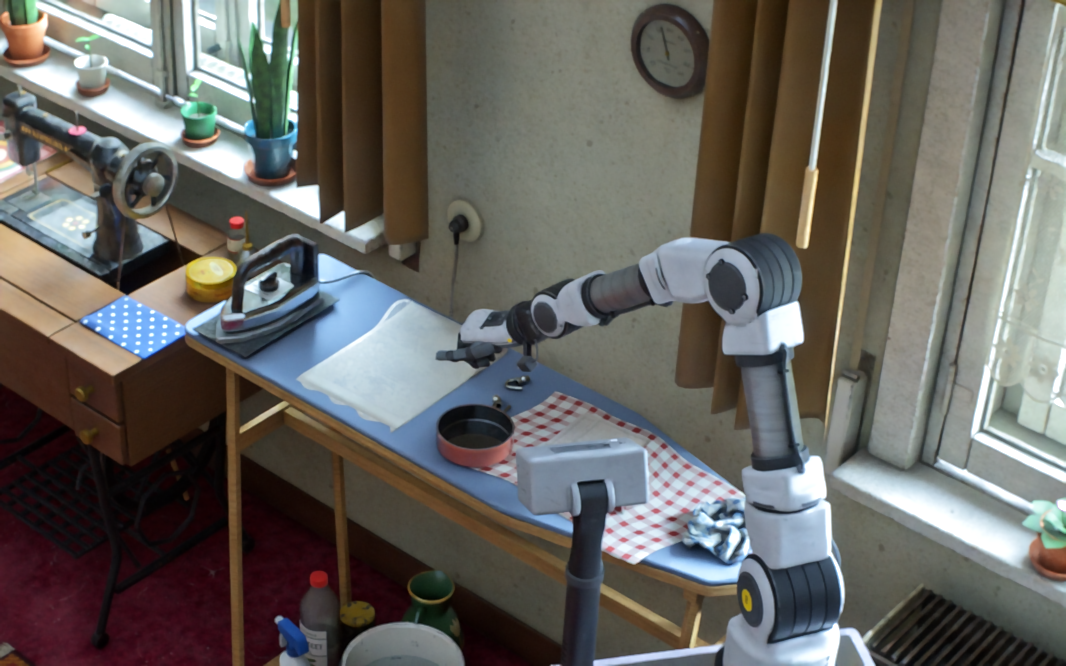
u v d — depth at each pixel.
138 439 3.627
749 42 2.699
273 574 4.255
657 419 3.492
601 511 2.440
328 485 4.267
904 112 2.845
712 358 3.022
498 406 3.284
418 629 3.814
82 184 4.025
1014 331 2.905
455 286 3.694
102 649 4.050
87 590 4.194
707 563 2.985
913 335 3.005
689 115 3.125
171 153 3.663
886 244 2.979
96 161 3.673
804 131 2.678
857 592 3.353
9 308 3.649
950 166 2.817
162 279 3.741
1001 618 3.158
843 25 2.602
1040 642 3.124
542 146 3.376
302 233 3.931
